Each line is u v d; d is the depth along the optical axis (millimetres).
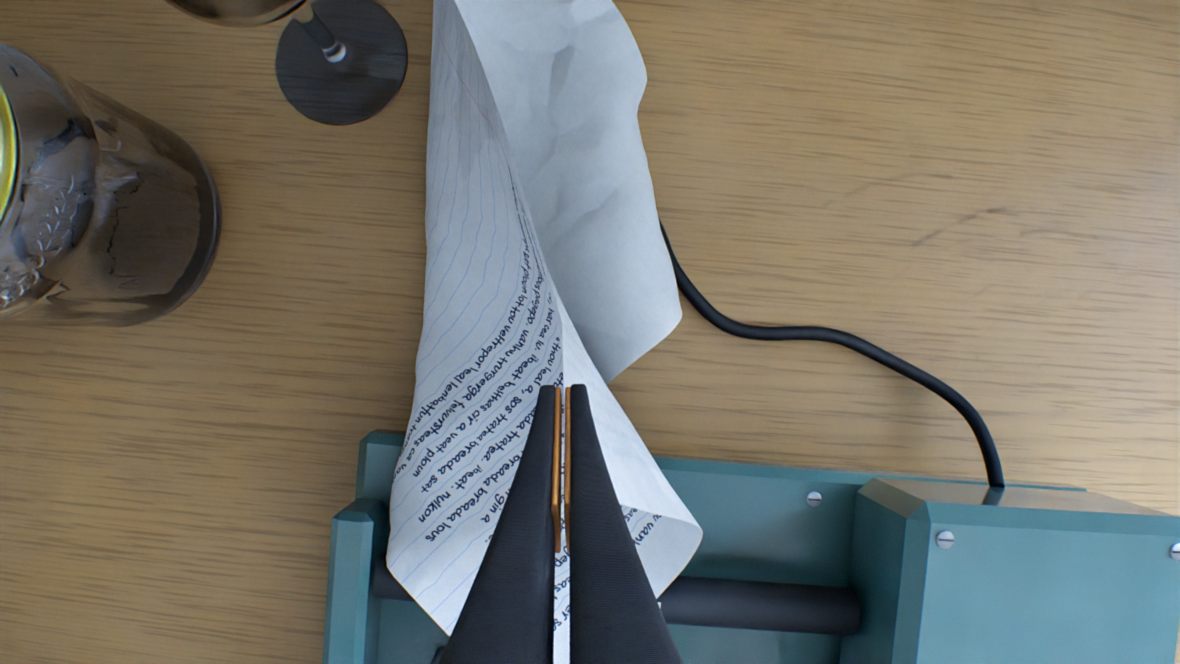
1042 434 375
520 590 139
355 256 373
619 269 340
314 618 369
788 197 376
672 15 378
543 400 195
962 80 379
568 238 348
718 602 313
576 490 164
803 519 343
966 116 378
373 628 325
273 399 371
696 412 374
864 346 369
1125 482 375
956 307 376
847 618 314
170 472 370
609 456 239
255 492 370
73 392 370
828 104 378
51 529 369
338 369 372
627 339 337
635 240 342
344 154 374
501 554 147
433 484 321
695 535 297
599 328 340
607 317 339
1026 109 379
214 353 372
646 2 378
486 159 299
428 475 323
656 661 124
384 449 342
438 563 311
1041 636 278
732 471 344
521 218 293
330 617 309
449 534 315
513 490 164
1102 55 380
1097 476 375
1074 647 278
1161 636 279
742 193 376
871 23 379
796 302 375
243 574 369
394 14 376
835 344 375
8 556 368
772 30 378
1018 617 278
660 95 377
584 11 369
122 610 368
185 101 374
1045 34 380
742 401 374
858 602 316
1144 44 380
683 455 361
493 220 321
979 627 278
